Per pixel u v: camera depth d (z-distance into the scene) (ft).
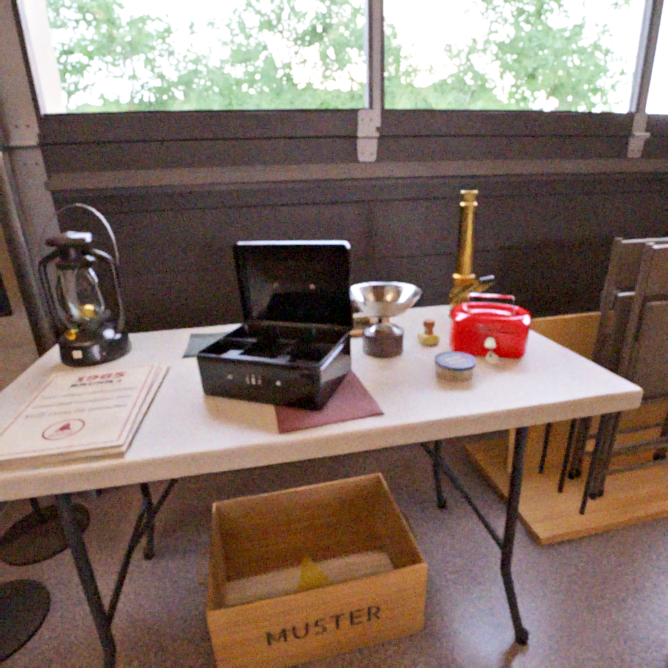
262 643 3.142
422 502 4.985
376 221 4.884
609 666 3.194
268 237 4.708
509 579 3.249
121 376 2.772
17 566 4.249
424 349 3.175
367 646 3.433
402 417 2.281
